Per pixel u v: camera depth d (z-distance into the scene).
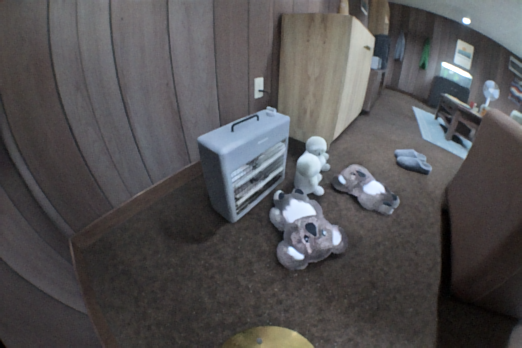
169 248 0.551
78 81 0.322
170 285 0.442
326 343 0.317
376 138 1.302
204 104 0.762
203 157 0.540
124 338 0.257
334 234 0.571
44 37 0.160
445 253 0.475
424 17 2.206
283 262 0.502
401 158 0.982
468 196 0.427
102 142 0.463
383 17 2.113
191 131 0.765
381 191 0.713
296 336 0.336
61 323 0.110
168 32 0.488
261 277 0.496
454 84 2.256
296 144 1.165
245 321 0.380
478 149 0.426
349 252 0.559
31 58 0.153
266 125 0.596
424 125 1.717
